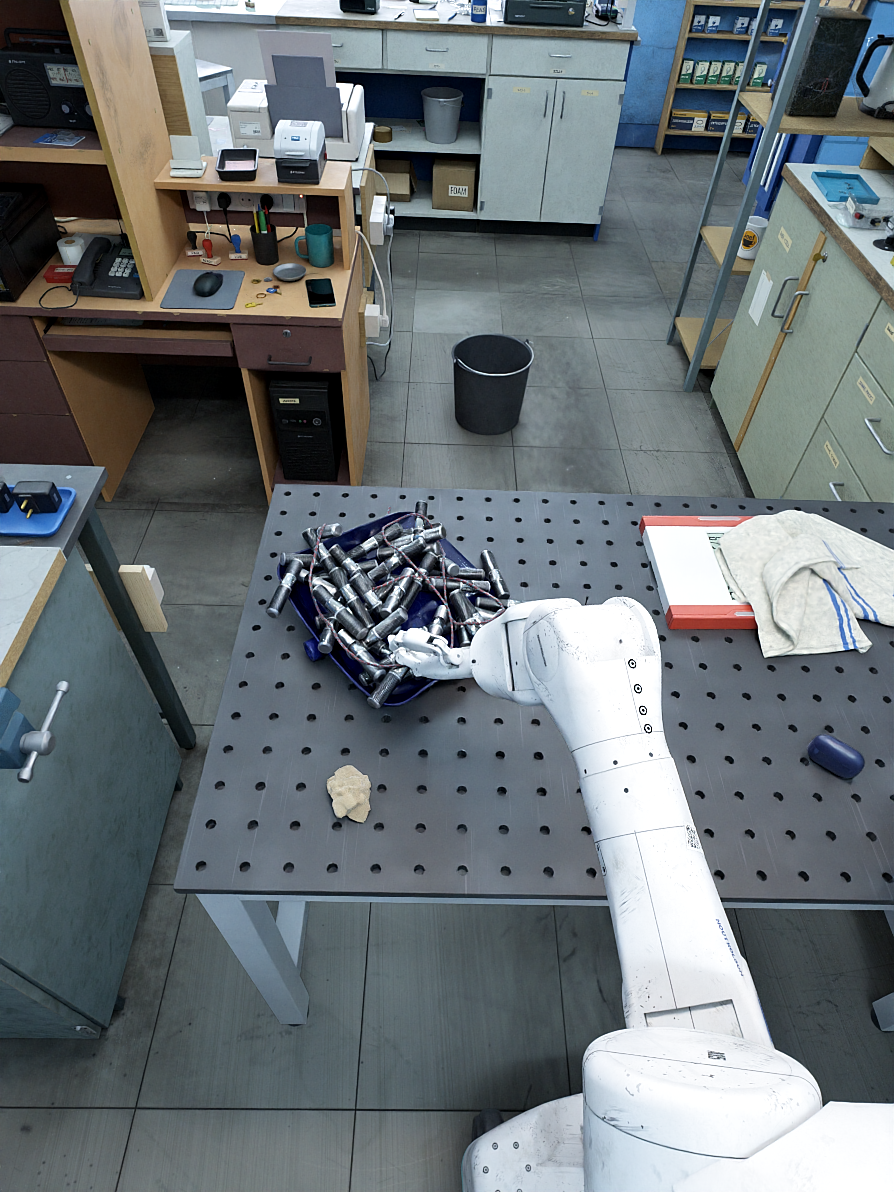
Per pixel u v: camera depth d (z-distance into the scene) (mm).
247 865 846
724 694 1016
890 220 1826
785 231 2253
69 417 2126
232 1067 1370
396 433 2705
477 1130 1194
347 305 2005
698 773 933
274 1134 1306
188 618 2085
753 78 4577
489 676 727
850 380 1878
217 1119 1317
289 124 1874
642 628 625
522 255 3759
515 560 1176
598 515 1255
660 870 535
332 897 865
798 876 861
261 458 2262
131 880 1424
